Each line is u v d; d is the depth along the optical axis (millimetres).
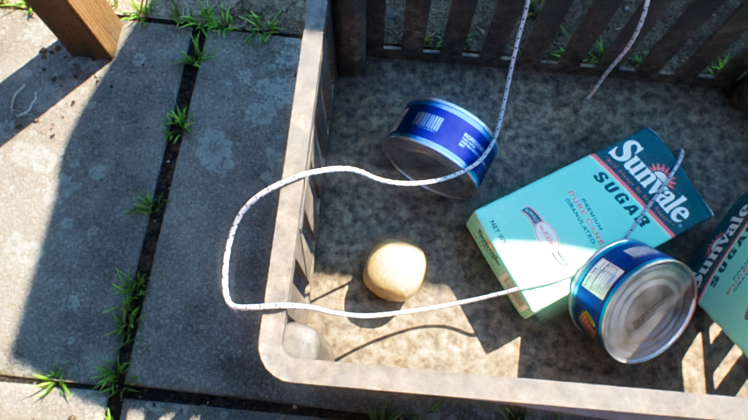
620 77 538
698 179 512
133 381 615
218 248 660
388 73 535
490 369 458
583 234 448
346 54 494
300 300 408
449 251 486
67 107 707
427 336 464
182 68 731
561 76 539
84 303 637
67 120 702
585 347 465
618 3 440
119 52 732
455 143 425
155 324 633
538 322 470
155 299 641
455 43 508
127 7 755
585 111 529
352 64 509
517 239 445
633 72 528
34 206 669
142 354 623
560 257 442
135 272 652
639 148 477
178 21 753
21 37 734
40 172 681
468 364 459
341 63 510
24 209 667
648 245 438
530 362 461
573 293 434
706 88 540
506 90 441
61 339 625
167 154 699
